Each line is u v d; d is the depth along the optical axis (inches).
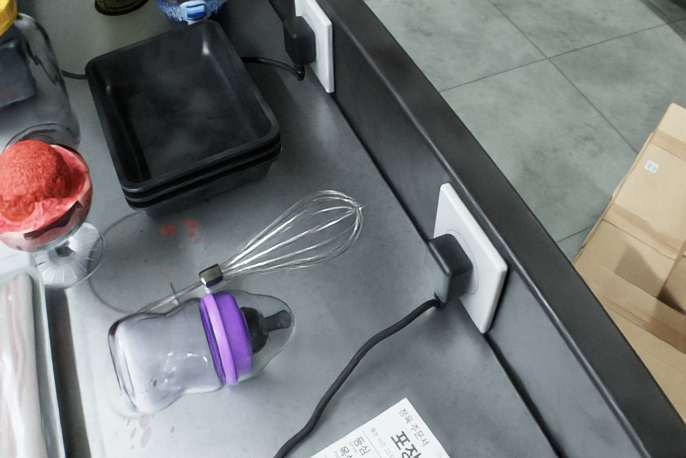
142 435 18.80
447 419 19.07
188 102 25.81
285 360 20.30
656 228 46.44
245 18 30.98
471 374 19.93
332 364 20.20
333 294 21.71
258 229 23.34
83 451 18.45
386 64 22.52
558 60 82.02
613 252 45.37
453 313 21.22
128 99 26.03
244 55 29.24
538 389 18.51
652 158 50.89
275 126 23.12
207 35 27.19
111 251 22.83
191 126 24.98
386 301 21.53
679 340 40.71
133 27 30.86
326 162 25.23
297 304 21.50
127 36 30.43
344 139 25.95
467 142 20.24
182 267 22.40
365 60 22.92
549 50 83.25
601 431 15.82
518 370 19.39
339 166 25.09
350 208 22.54
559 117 75.60
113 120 24.71
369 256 22.60
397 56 22.78
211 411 19.29
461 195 19.29
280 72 28.47
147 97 26.06
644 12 89.31
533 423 18.92
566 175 70.13
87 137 26.31
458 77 79.83
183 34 26.79
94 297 21.69
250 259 21.19
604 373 15.53
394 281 21.99
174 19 29.69
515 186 69.22
